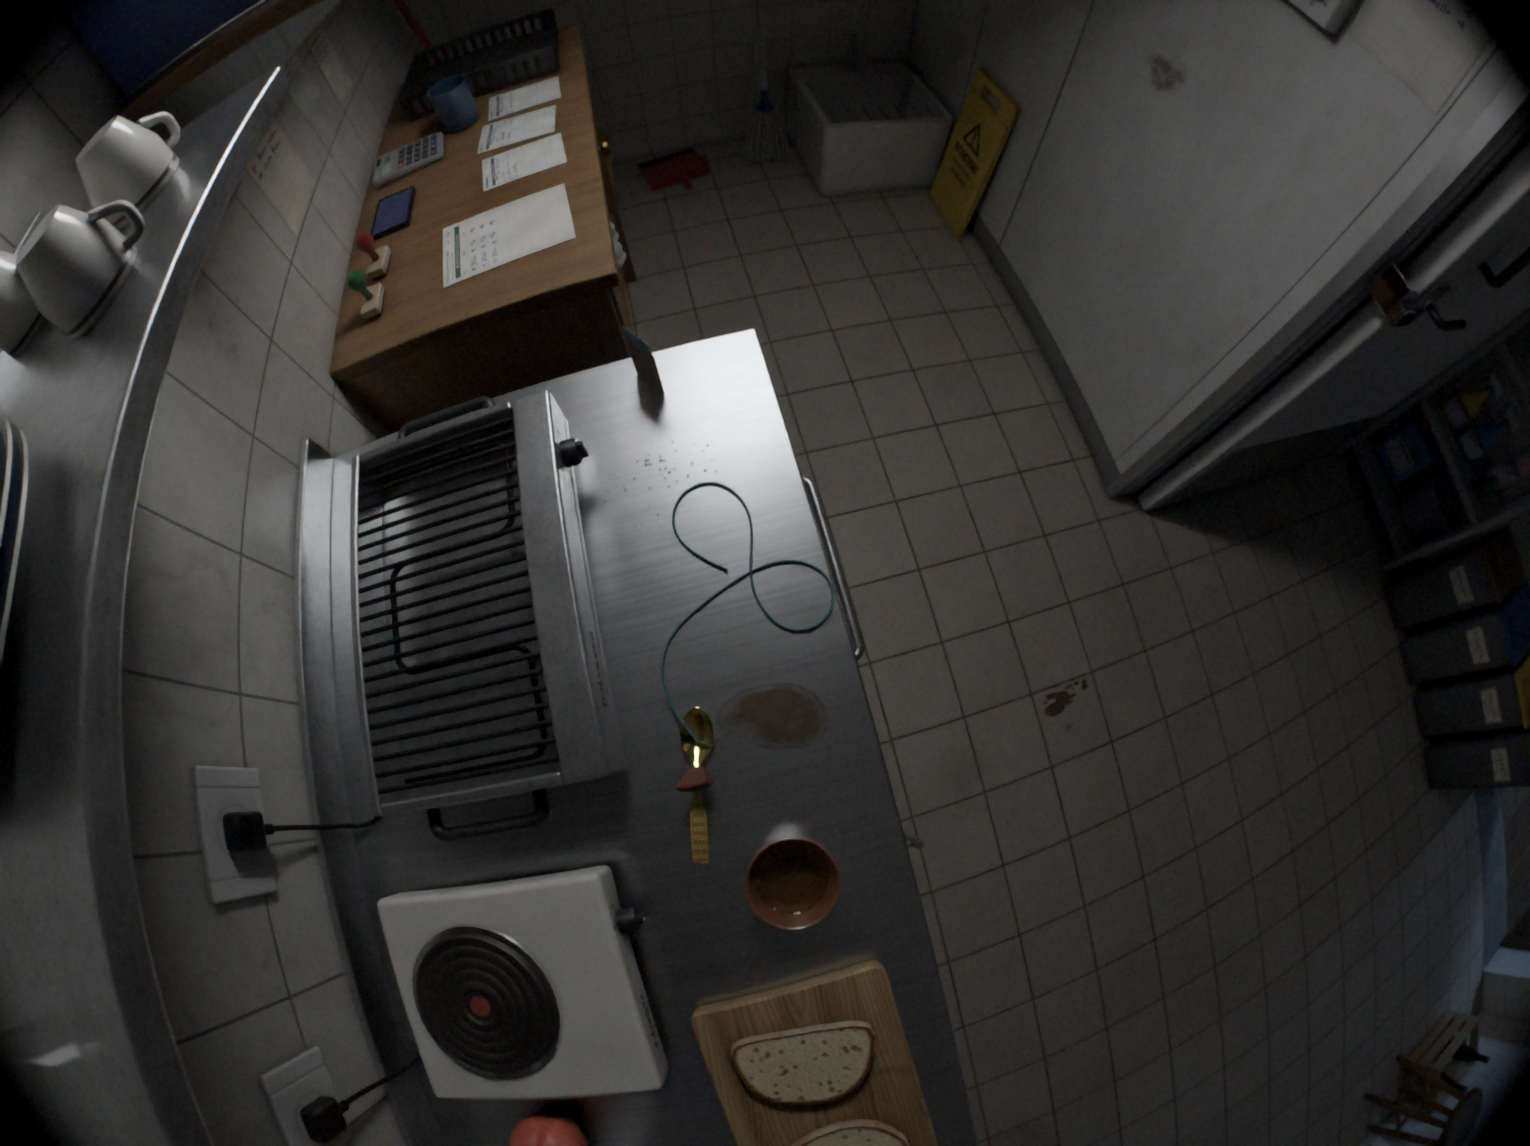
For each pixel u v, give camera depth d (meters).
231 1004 0.291
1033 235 1.570
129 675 0.305
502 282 0.722
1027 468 1.639
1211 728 1.415
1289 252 0.750
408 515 0.616
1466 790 1.264
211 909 0.318
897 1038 0.471
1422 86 0.328
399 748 0.544
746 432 0.669
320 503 0.631
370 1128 0.360
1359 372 0.854
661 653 0.601
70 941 0.089
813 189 1.973
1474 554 1.063
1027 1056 1.185
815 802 0.559
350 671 0.596
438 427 0.585
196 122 0.221
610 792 0.563
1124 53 0.897
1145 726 1.428
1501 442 1.050
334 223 0.713
